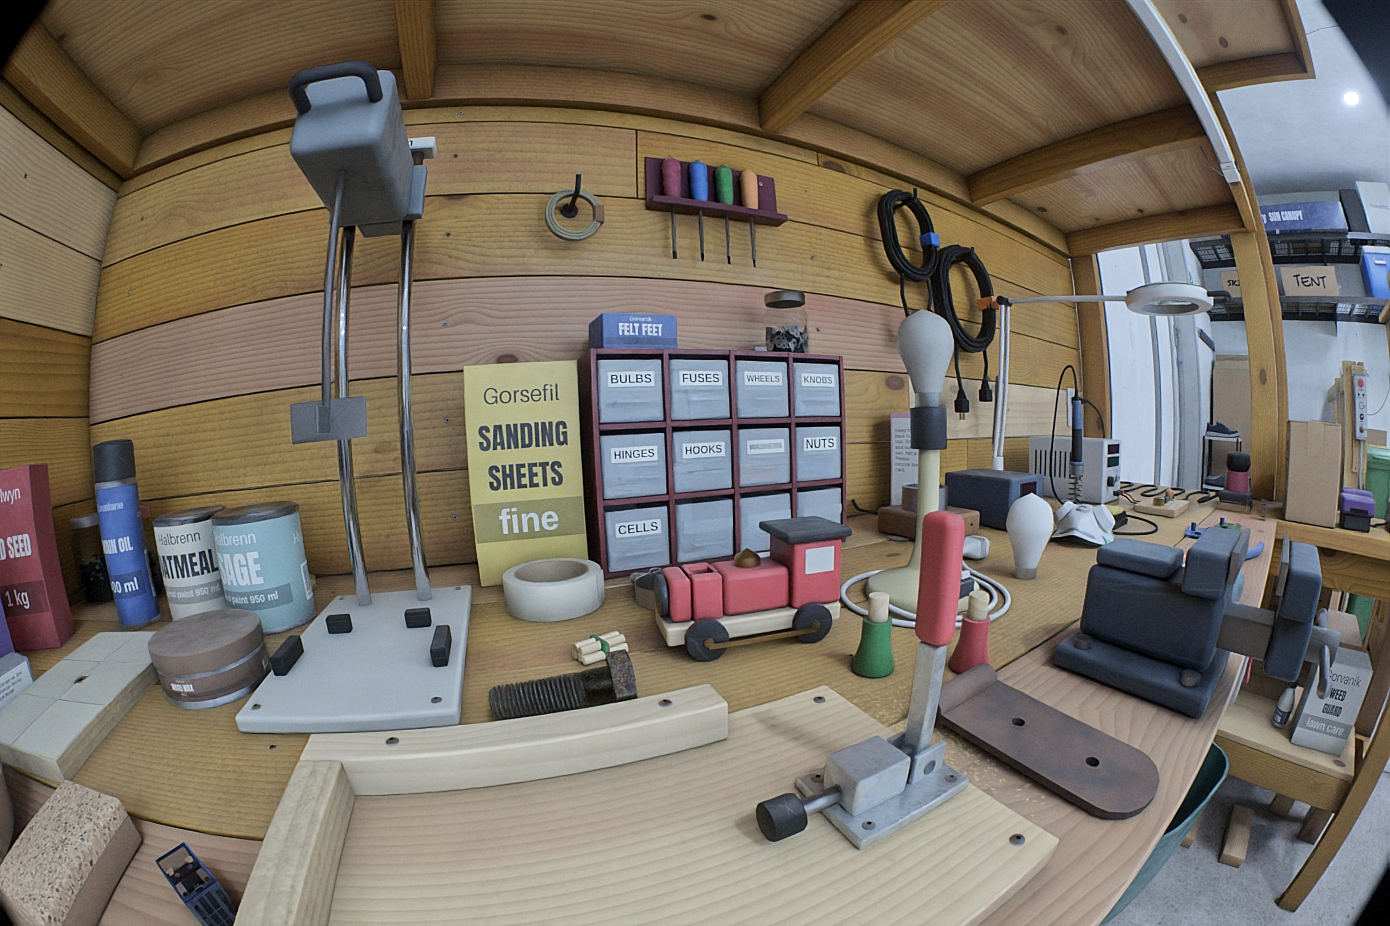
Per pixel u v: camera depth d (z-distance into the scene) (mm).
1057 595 416
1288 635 124
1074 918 96
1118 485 863
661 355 591
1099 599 275
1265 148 966
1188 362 2106
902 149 859
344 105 232
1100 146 587
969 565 553
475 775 196
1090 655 260
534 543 578
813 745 231
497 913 126
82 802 67
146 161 341
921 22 459
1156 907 467
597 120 657
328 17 335
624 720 226
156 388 447
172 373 458
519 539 571
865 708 285
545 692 286
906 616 414
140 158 331
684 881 148
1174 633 212
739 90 706
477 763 196
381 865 137
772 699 309
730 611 386
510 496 563
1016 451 1095
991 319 932
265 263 503
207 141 396
